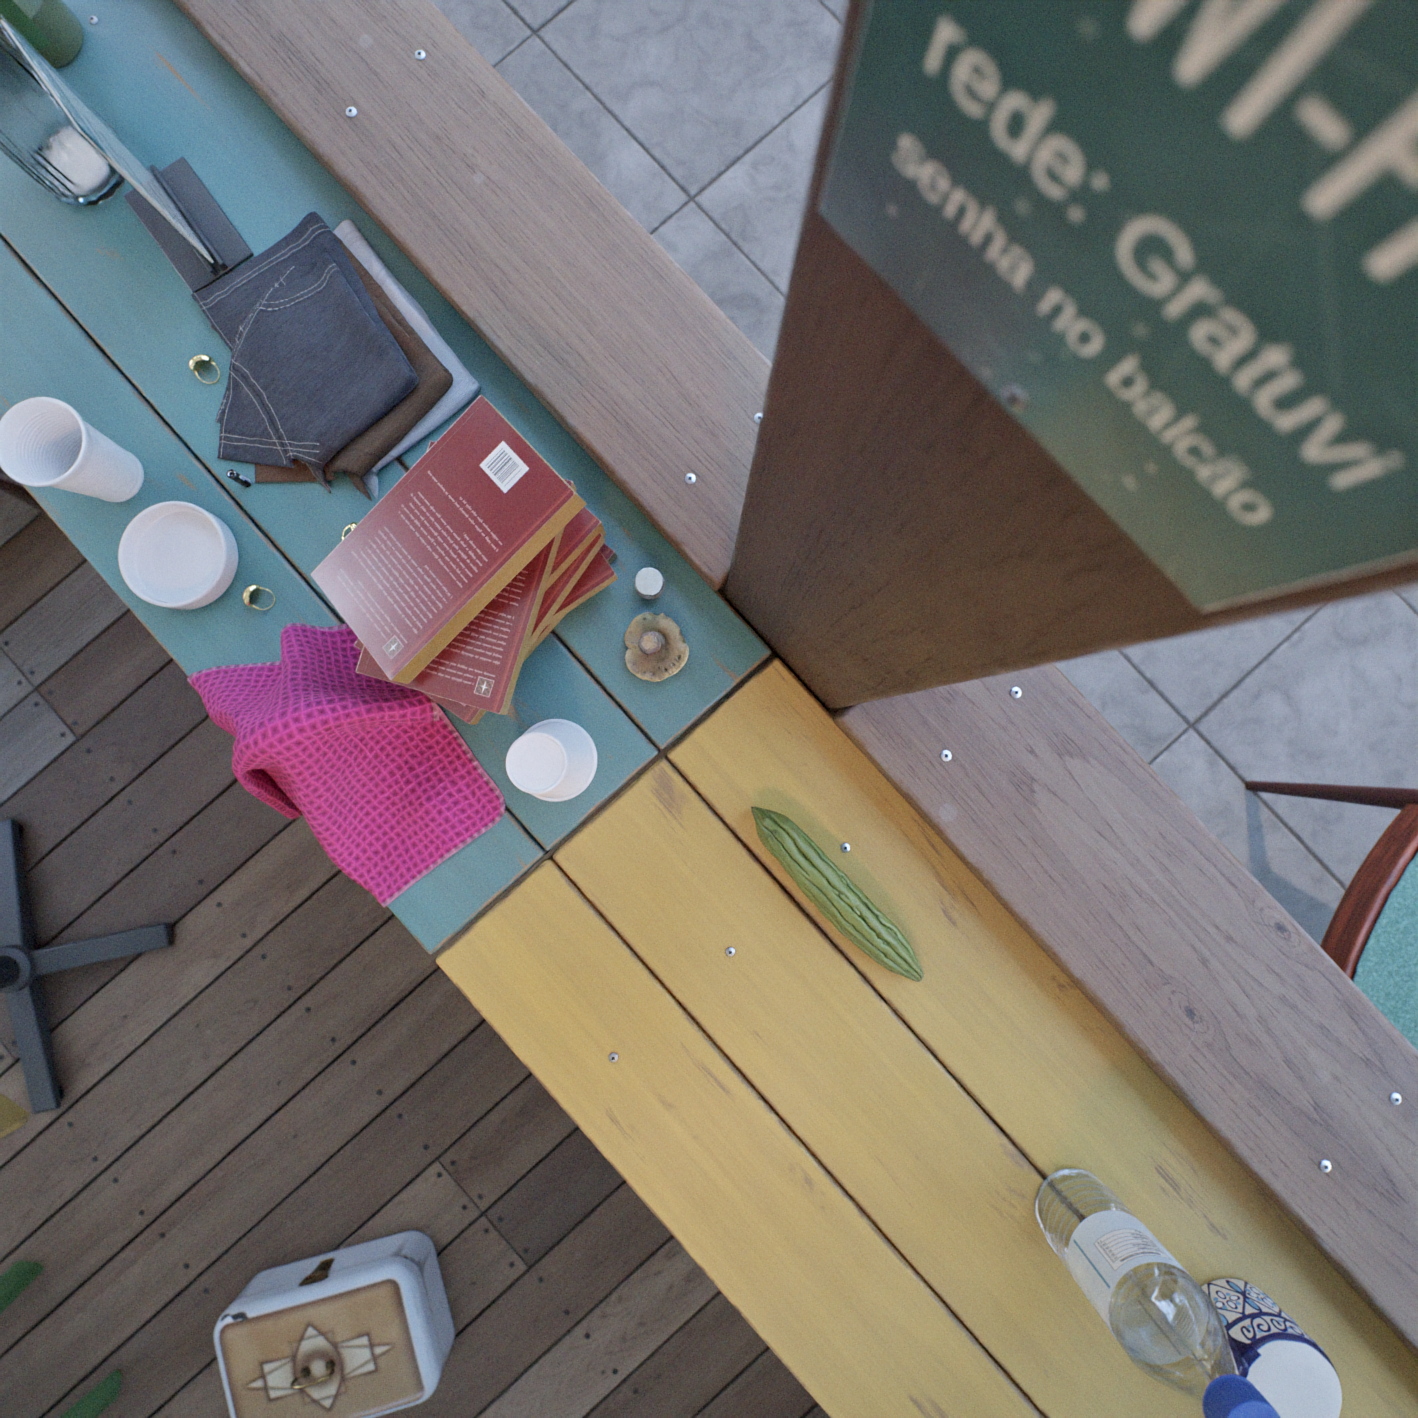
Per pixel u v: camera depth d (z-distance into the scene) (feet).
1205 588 0.537
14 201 2.329
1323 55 0.278
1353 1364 2.115
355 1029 5.223
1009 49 0.369
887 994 2.179
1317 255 0.327
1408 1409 2.108
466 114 2.169
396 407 2.210
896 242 0.533
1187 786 5.310
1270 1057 2.006
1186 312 0.395
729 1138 2.156
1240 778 5.328
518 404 2.286
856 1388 2.115
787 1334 2.124
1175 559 0.540
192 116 2.343
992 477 0.672
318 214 2.273
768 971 2.184
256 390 2.231
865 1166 2.151
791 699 2.230
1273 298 0.355
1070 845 2.040
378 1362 4.670
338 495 2.271
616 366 2.123
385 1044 5.217
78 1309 5.119
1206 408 0.428
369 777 2.145
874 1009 2.176
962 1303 2.128
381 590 1.811
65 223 2.324
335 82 2.176
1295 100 0.294
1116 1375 2.115
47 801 5.324
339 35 2.184
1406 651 5.362
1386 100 0.273
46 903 5.281
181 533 2.229
